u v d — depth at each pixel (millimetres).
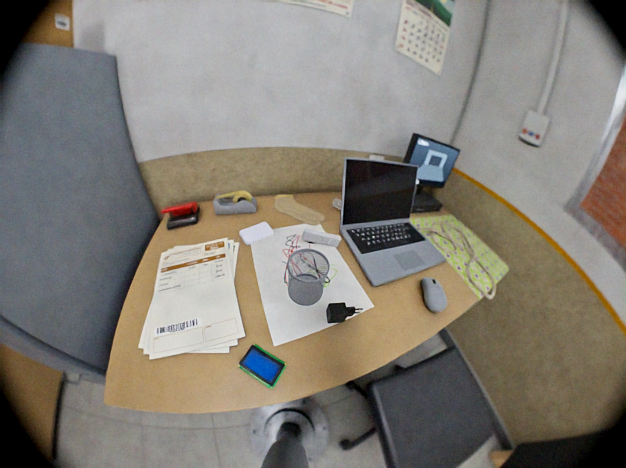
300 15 299
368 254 475
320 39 368
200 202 597
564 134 237
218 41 289
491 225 661
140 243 432
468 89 582
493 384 529
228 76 373
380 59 448
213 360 233
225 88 394
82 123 149
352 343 299
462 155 757
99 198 249
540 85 250
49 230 103
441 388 392
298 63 410
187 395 174
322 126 581
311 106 520
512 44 260
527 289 471
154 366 187
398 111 611
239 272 391
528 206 465
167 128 395
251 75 395
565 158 263
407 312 360
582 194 230
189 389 182
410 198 610
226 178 590
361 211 553
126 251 355
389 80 511
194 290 325
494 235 648
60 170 119
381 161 508
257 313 322
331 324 326
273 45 350
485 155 628
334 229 569
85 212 203
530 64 241
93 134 193
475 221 750
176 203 569
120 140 303
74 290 150
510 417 342
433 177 740
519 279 516
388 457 245
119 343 185
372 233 551
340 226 549
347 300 374
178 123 403
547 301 367
